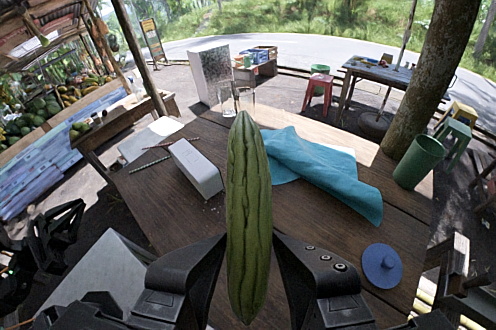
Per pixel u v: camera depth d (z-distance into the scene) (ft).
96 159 5.133
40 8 3.623
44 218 0.788
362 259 0.749
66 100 6.531
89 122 4.372
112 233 1.858
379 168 1.136
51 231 0.685
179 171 1.491
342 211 0.988
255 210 0.382
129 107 4.353
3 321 1.888
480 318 0.362
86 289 1.412
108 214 5.021
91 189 5.999
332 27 20.907
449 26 0.430
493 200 2.042
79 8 6.311
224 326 0.701
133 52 3.386
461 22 0.368
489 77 7.767
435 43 0.549
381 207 0.795
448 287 0.594
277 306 0.726
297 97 7.973
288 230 0.986
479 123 4.338
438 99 0.703
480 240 2.140
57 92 6.705
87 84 7.175
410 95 0.849
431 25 0.531
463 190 3.109
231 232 0.391
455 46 0.463
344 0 19.110
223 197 1.232
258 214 0.387
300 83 9.108
